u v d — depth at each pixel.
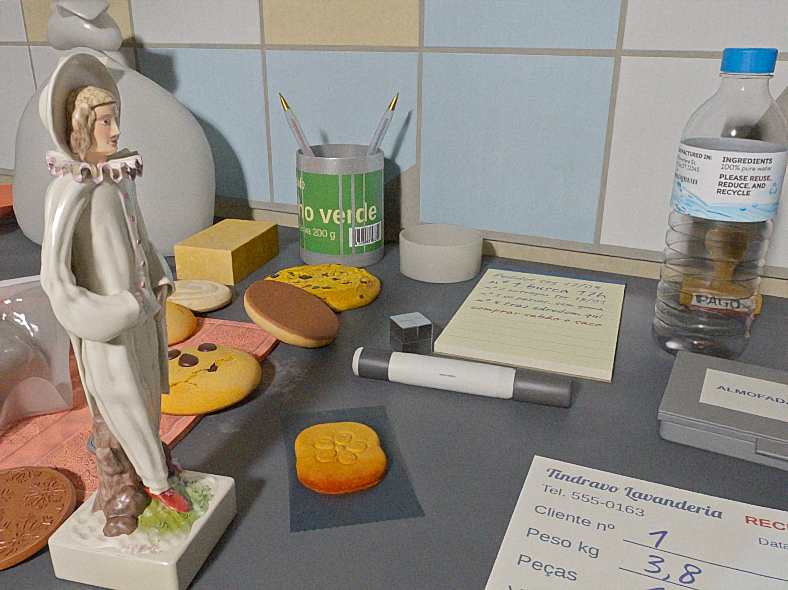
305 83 0.625
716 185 0.364
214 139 0.692
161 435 0.324
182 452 0.319
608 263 0.563
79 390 0.364
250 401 0.363
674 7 0.478
